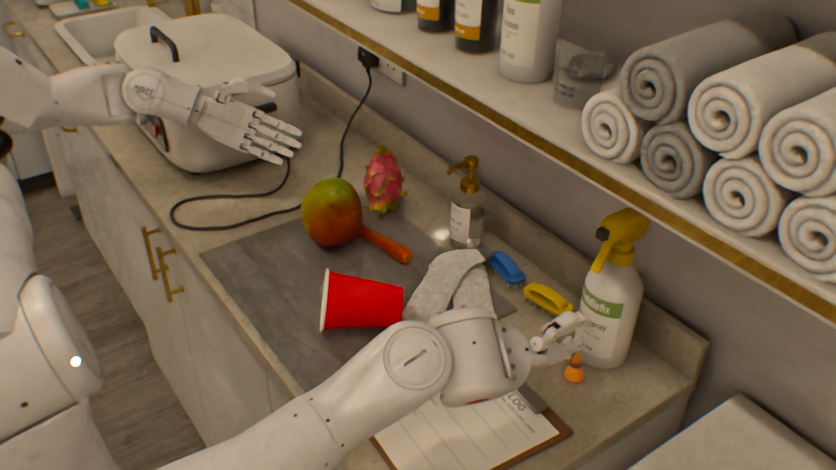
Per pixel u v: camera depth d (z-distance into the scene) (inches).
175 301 64.20
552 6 35.44
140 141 63.86
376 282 44.33
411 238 52.71
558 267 48.62
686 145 27.93
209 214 55.02
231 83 50.28
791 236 25.50
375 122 62.35
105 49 90.16
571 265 47.48
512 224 51.22
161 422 82.30
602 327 41.07
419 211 55.73
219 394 61.61
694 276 41.13
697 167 27.75
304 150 62.98
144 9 90.67
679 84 27.32
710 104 26.28
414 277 49.16
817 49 27.72
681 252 41.34
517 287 48.59
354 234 50.61
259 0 76.64
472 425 39.15
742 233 27.08
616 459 41.47
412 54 40.35
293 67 59.21
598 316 40.84
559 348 36.90
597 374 42.48
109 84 48.80
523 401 40.54
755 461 36.30
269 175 59.62
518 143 49.89
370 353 30.16
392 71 59.30
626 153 30.43
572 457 37.79
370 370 29.85
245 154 59.36
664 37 37.70
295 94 60.01
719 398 42.52
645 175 30.36
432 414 39.71
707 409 43.57
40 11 90.67
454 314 31.86
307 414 29.13
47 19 88.49
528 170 49.94
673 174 28.88
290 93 59.30
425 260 50.67
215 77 56.16
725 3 34.38
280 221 54.42
